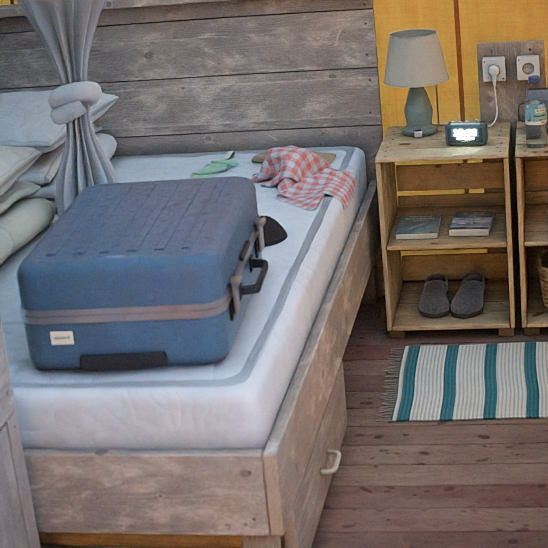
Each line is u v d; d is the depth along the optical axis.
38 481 3.124
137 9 4.831
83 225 3.353
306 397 3.379
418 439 3.953
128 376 3.134
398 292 4.852
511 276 4.509
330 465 3.718
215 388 3.037
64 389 3.101
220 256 3.107
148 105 4.940
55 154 4.498
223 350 3.132
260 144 4.919
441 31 4.787
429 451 3.878
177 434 3.063
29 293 3.121
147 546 3.321
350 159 4.669
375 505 3.623
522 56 4.656
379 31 4.824
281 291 3.556
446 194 4.870
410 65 4.540
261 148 4.923
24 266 3.124
